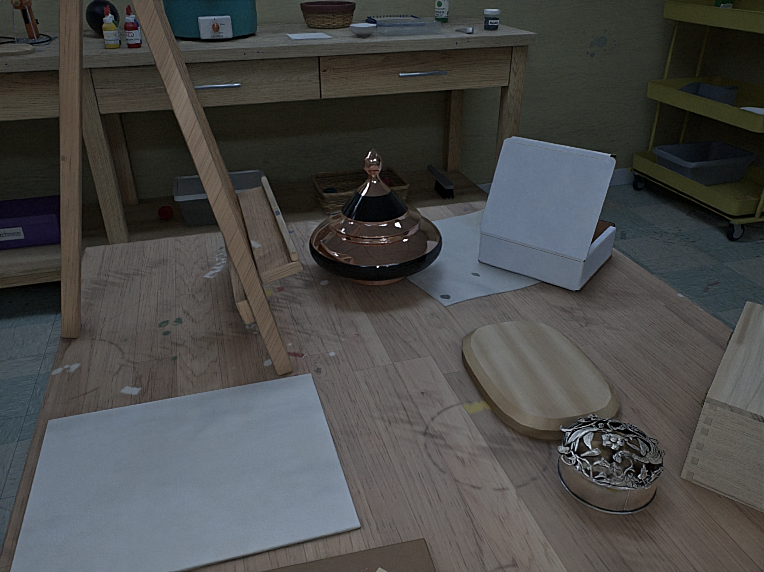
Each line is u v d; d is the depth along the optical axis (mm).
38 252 2146
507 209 825
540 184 801
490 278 833
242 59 1893
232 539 468
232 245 601
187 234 2272
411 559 449
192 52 1844
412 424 584
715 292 2279
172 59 544
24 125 2362
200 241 943
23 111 1810
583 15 2789
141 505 497
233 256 604
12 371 1881
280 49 1910
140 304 780
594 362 668
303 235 960
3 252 2148
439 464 539
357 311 762
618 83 3004
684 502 501
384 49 1999
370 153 767
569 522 484
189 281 832
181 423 581
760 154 2940
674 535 473
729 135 3096
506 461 542
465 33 2127
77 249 665
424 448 556
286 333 720
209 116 2538
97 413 594
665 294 795
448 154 2836
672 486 516
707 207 2726
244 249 605
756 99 2856
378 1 2513
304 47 1927
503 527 481
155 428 576
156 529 477
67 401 616
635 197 3123
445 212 1039
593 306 770
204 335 718
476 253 900
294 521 482
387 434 572
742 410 468
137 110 1896
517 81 2204
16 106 1799
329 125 2697
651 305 771
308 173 2773
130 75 1845
